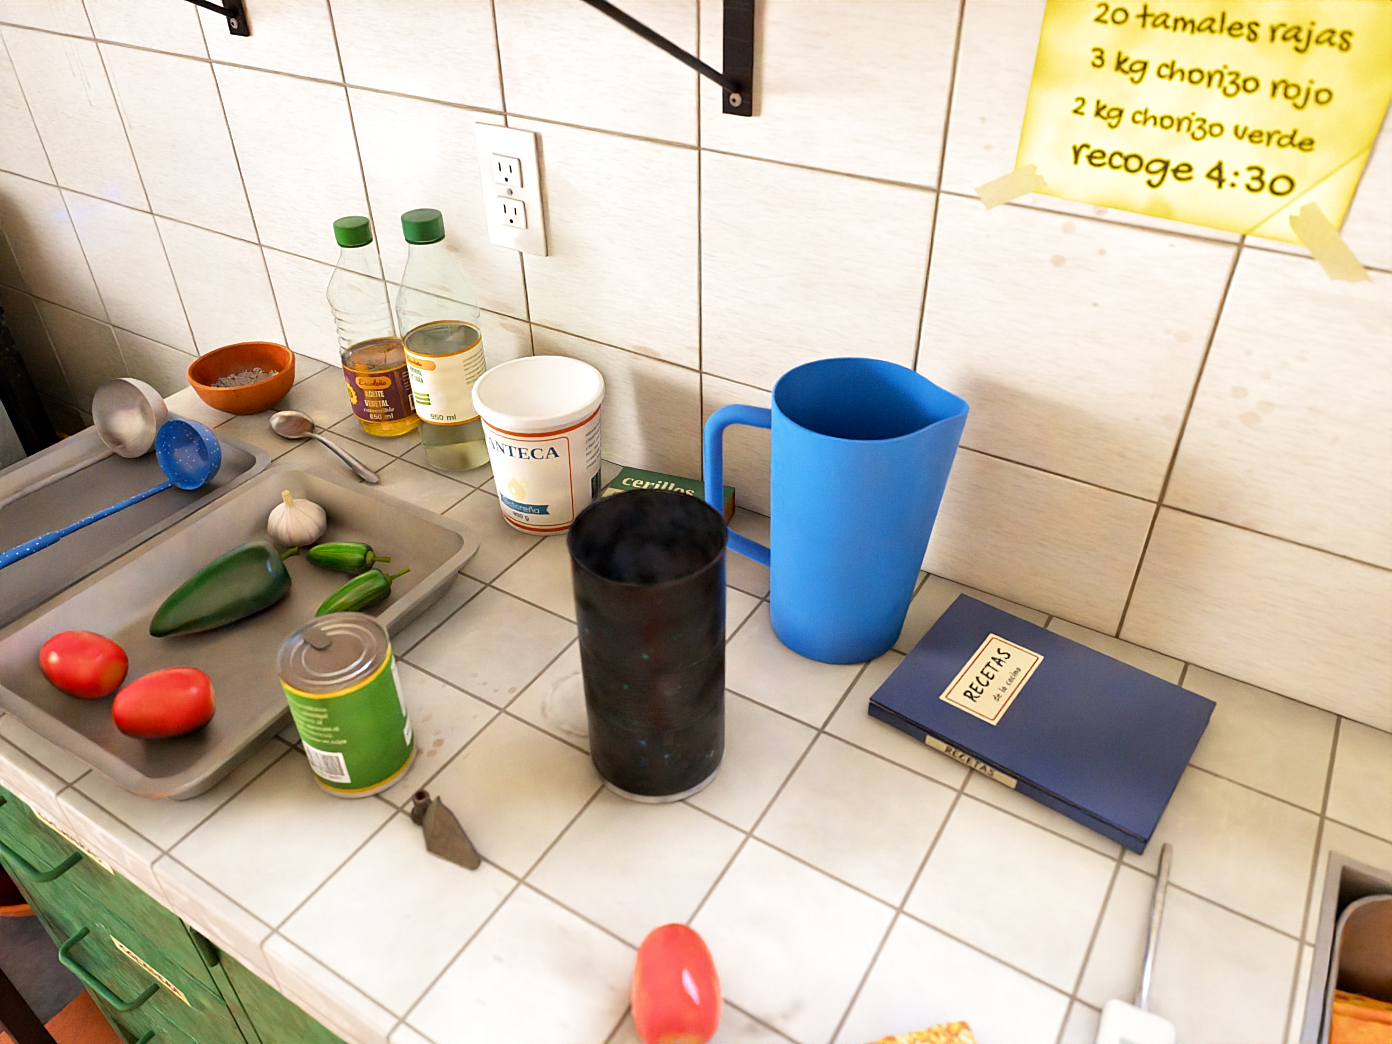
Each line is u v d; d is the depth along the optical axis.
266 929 0.653
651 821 0.717
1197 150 0.641
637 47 0.816
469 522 0.999
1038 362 0.772
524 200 0.954
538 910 0.662
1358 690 0.771
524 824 0.716
